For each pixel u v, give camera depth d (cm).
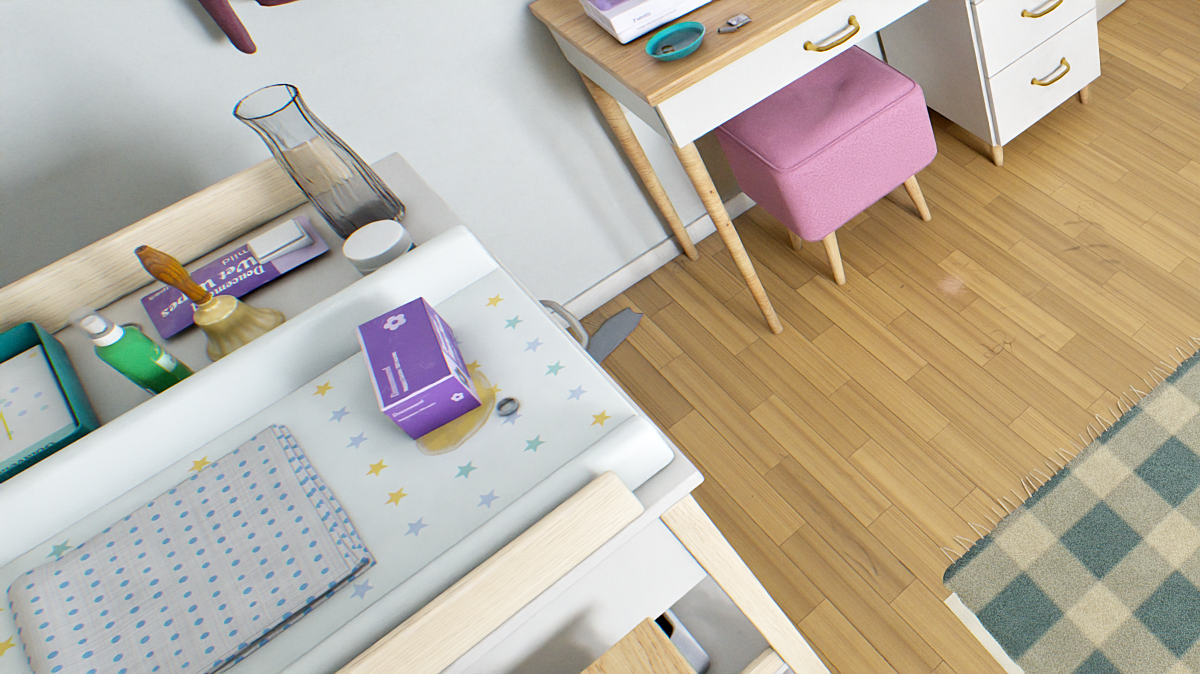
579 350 114.3
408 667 86.7
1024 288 235.9
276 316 118.4
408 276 115.9
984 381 218.3
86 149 152.6
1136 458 203.3
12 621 92.5
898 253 245.0
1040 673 175.2
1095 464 203.0
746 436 211.1
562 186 215.8
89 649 89.4
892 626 182.4
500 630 92.8
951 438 208.8
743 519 198.0
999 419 211.5
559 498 95.0
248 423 106.5
